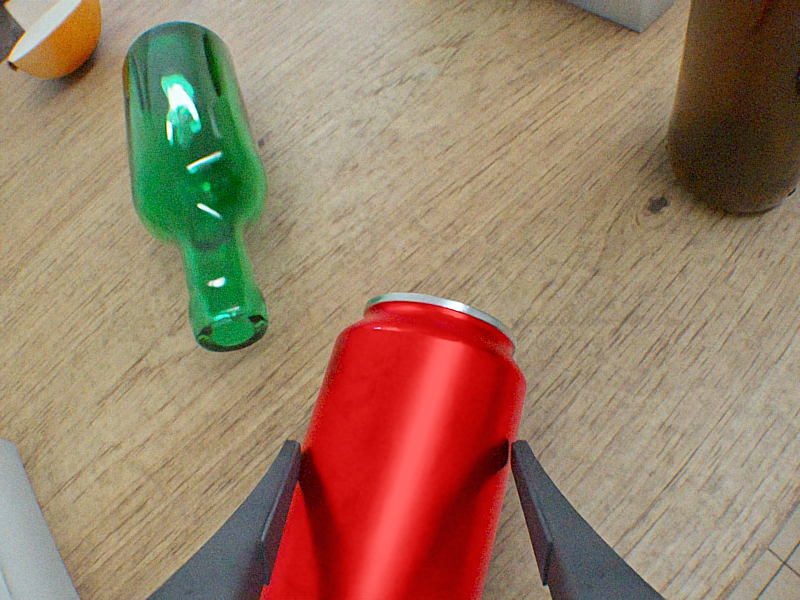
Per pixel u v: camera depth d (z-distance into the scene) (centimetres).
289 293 26.3
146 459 24.5
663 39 27.2
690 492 18.5
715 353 20.2
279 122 31.5
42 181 35.7
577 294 22.7
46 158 36.7
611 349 21.4
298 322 25.5
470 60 29.8
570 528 12.5
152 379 26.2
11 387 28.6
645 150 24.7
